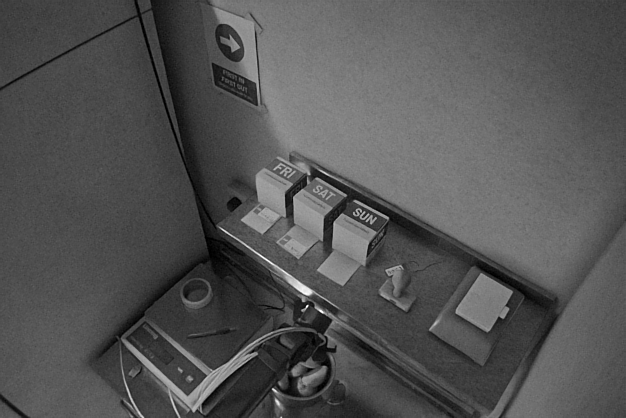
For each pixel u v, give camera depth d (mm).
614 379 289
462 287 850
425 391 1330
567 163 676
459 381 771
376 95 837
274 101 1027
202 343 1340
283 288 1521
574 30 562
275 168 986
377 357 1392
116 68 1020
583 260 755
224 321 1385
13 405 1256
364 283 896
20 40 821
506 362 790
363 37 780
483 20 632
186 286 1440
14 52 823
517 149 719
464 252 908
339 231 900
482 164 779
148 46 1026
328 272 909
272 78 986
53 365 1293
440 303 866
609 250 660
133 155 1181
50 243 1099
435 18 677
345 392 1259
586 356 415
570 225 734
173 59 1179
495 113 707
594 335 433
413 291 883
